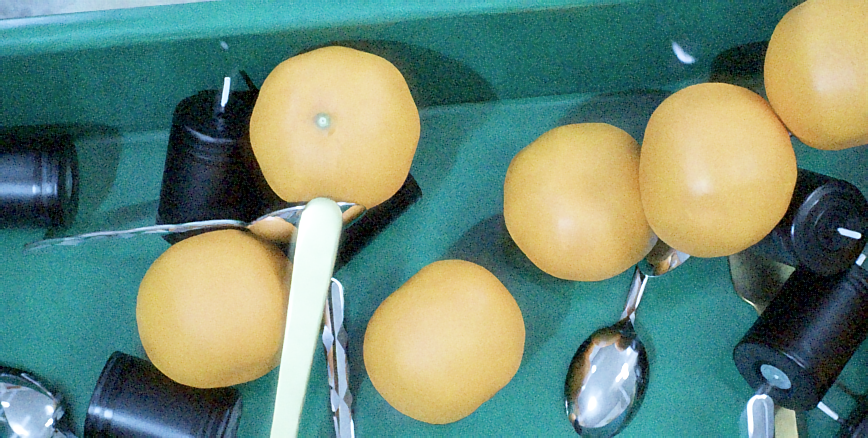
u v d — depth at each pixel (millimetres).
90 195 675
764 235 605
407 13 607
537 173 629
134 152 679
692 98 598
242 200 638
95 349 662
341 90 593
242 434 656
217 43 612
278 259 617
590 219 619
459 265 624
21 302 666
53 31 602
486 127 683
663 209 595
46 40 603
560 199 622
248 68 635
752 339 625
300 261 602
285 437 614
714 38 648
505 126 683
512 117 684
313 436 656
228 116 631
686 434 657
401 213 653
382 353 614
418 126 614
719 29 641
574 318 667
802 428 658
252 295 601
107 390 623
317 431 656
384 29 614
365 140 593
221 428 622
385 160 599
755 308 661
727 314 667
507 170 648
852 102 578
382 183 604
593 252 623
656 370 662
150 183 676
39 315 665
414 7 606
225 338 598
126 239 671
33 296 666
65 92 639
